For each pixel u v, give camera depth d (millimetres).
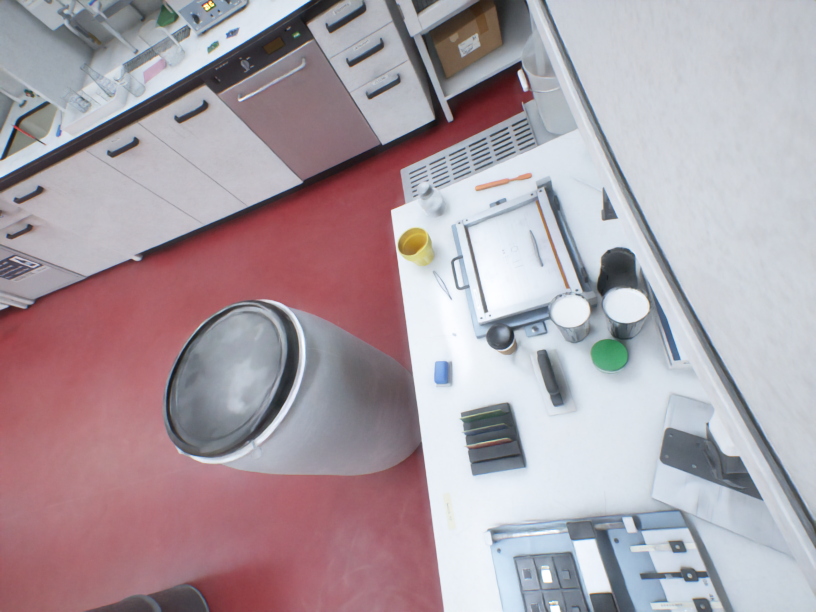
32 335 3433
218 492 2136
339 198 2646
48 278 3363
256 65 2031
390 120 2368
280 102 2200
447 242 1226
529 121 1461
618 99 207
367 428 1307
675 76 143
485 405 989
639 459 831
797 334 122
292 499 1948
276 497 1988
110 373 2868
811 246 104
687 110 142
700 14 120
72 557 2357
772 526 724
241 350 1120
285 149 2454
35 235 2956
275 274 2614
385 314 2140
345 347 1243
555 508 856
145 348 2832
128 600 1798
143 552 2180
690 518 773
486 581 859
